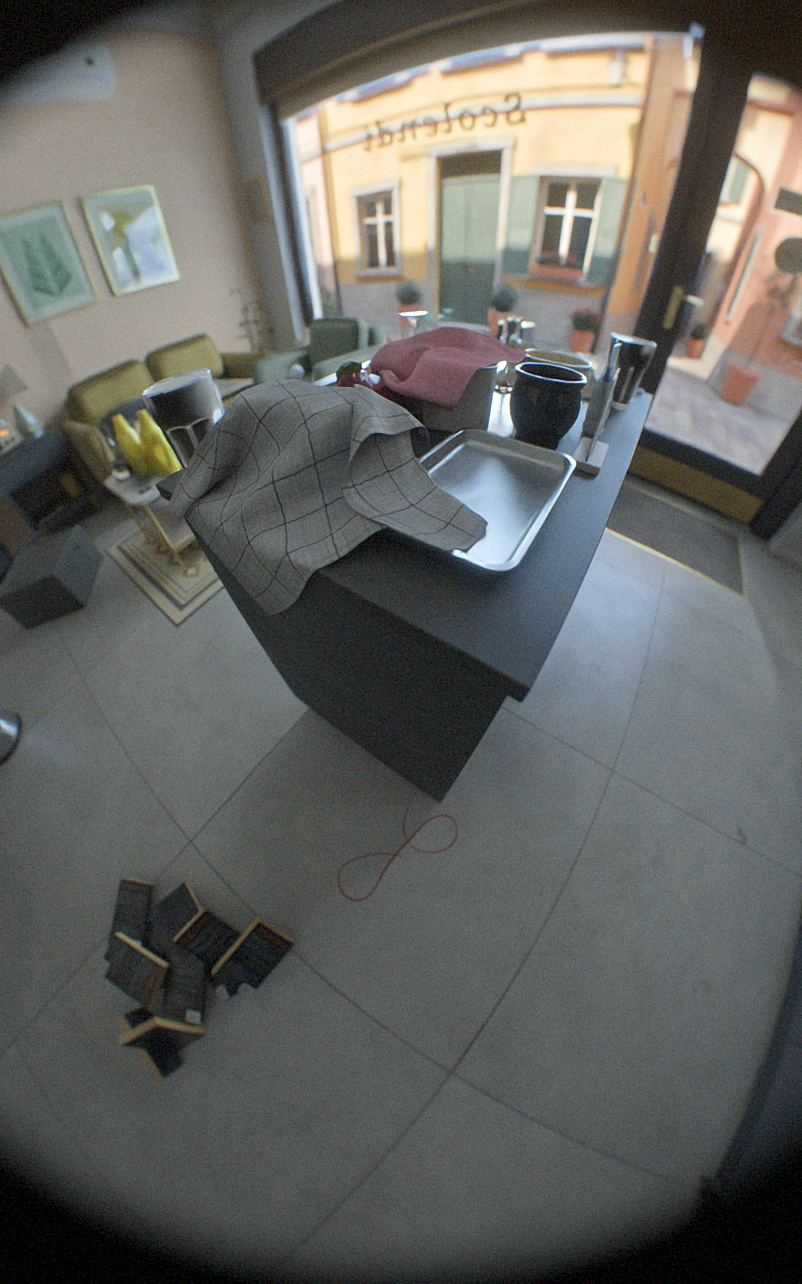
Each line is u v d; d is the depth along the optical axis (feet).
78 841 2.587
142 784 2.989
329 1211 0.898
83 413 5.163
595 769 2.952
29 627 4.317
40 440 4.551
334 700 2.228
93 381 5.034
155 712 3.482
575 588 0.880
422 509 1.074
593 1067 1.482
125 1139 1.058
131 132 2.862
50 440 4.713
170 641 4.080
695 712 3.182
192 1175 0.973
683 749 2.959
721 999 1.577
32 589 3.901
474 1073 1.570
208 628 4.180
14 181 2.204
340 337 5.629
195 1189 0.900
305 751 3.217
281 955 2.060
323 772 3.091
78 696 3.608
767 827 2.346
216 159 4.239
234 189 4.973
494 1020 1.807
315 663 1.846
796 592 4.166
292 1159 1.155
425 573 0.930
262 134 3.886
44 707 3.507
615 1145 1.061
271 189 4.886
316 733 3.326
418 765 2.094
